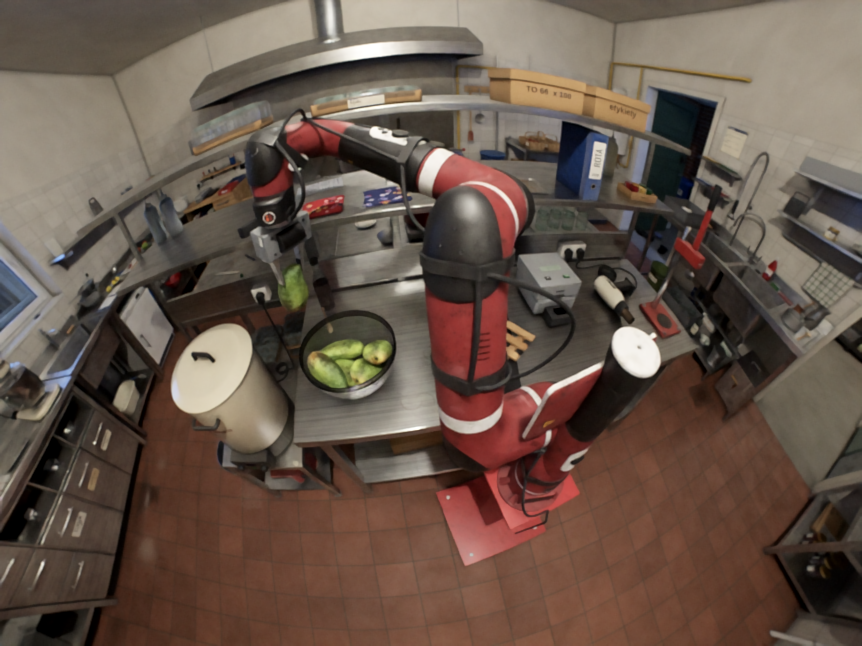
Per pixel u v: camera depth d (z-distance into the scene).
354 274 1.177
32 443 0.571
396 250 1.132
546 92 0.582
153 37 1.014
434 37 1.558
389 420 0.829
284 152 0.388
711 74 1.066
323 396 0.887
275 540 1.218
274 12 1.407
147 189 0.518
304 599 0.986
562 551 1.133
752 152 1.064
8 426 0.600
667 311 1.062
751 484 1.011
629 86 2.052
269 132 0.379
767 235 1.164
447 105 0.592
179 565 0.960
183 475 1.409
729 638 0.491
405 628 0.906
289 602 0.959
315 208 0.837
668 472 1.294
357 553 1.212
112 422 1.212
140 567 0.868
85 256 1.369
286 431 1.069
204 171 2.472
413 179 0.442
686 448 1.367
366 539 1.271
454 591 1.054
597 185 0.808
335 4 1.373
